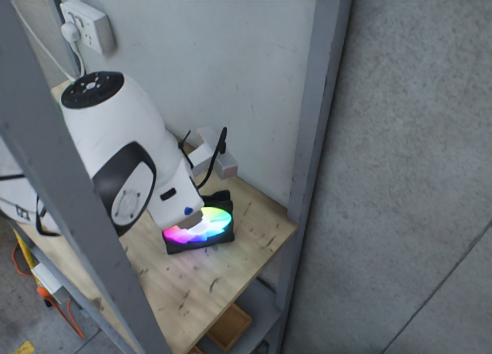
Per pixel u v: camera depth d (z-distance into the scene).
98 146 0.396
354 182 0.631
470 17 0.378
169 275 0.677
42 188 0.240
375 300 0.796
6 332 1.496
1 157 0.413
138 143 0.430
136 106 0.421
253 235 0.727
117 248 0.330
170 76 0.763
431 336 0.739
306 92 0.525
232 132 0.733
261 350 1.451
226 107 0.699
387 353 0.894
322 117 0.547
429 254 0.613
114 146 0.407
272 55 0.550
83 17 0.776
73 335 1.490
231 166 0.543
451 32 0.399
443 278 0.633
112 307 0.406
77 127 0.394
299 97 0.563
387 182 0.583
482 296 0.588
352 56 0.496
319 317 1.025
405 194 0.573
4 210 0.434
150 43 0.741
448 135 0.471
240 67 0.610
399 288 0.718
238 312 1.055
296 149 0.610
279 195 0.754
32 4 1.072
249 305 1.072
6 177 0.378
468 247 0.551
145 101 0.438
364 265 0.749
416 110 0.480
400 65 0.459
